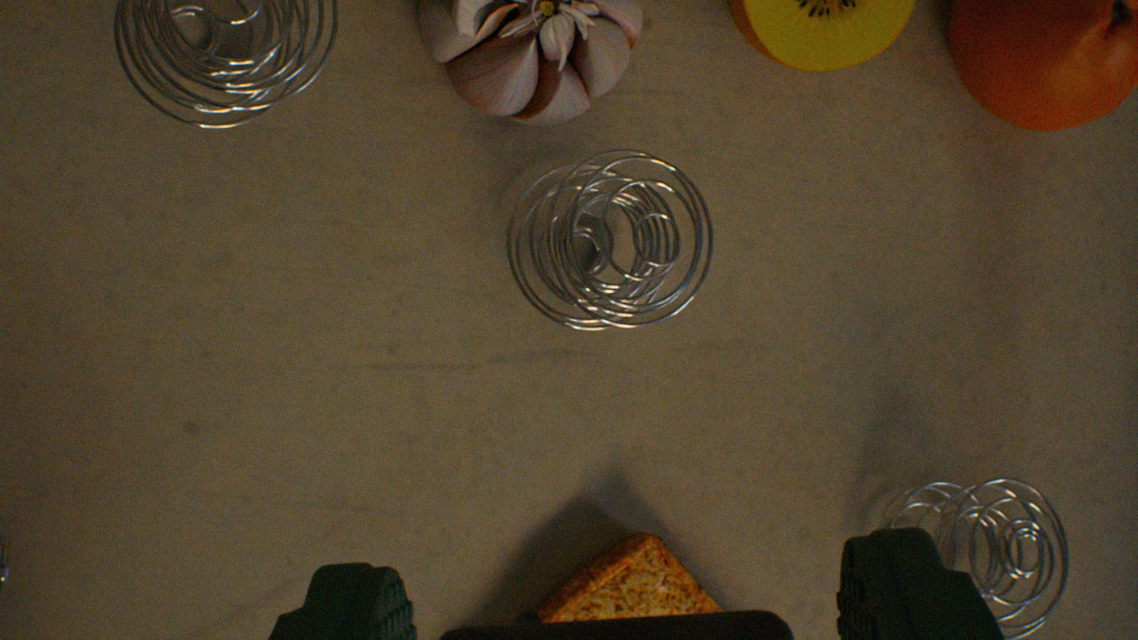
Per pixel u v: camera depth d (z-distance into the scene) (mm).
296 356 358
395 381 368
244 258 354
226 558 350
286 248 358
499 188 380
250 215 354
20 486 332
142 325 344
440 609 371
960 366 437
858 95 425
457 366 374
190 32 350
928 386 432
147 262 345
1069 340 453
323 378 360
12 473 332
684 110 402
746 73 410
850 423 421
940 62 437
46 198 336
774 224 412
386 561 365
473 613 374
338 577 188
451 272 374
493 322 378
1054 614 448
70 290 338
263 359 355
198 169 350
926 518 430
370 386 365
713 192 405
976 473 438
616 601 377
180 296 347
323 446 360
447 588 372
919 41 434
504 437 379
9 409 332
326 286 361
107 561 339
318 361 360
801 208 416
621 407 392
